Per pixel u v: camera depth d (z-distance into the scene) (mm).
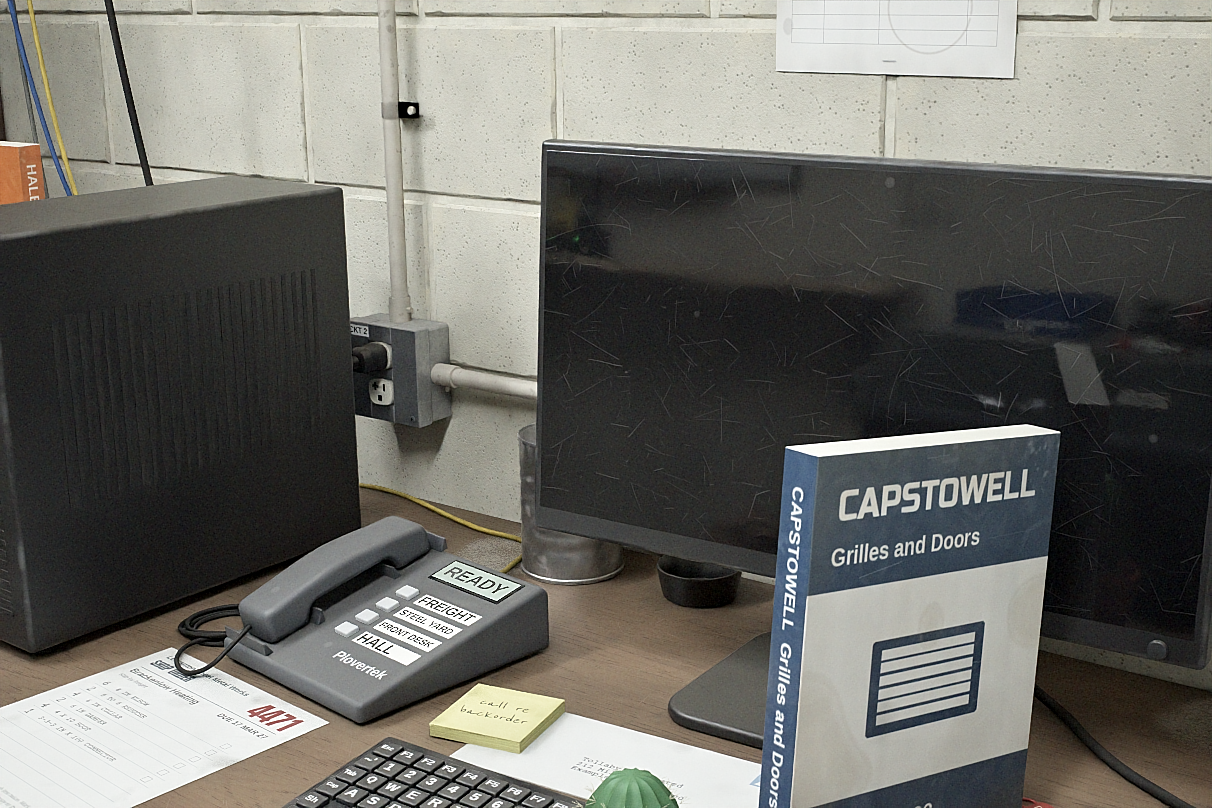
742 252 1172
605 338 1252
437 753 1130
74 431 1321
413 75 1628
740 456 1200
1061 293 1046
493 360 1647
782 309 1162
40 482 1303
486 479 1689
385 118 1621
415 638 1278
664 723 1212
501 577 1348
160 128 1884
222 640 1365
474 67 1577
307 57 1713
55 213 1358
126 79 1678
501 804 1055
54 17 1965
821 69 1349
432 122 1627
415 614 1314
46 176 2040
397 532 1382
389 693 1221
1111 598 1060
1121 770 1121
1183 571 1031
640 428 1247
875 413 1134
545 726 1200
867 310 1125
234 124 1805
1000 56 1254
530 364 1618
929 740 980
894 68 1309
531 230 1579
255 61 1762
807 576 895
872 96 1328
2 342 1257
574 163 1242
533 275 1590
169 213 1363
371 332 1667
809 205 1137
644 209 1213
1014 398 1075
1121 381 1034
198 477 1430
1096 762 1145
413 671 1237
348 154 1708
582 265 1253
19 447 1283
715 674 1268
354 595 1361
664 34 1437
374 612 1321
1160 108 1191
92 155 1973
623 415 1254
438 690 1258
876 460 911
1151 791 1095
